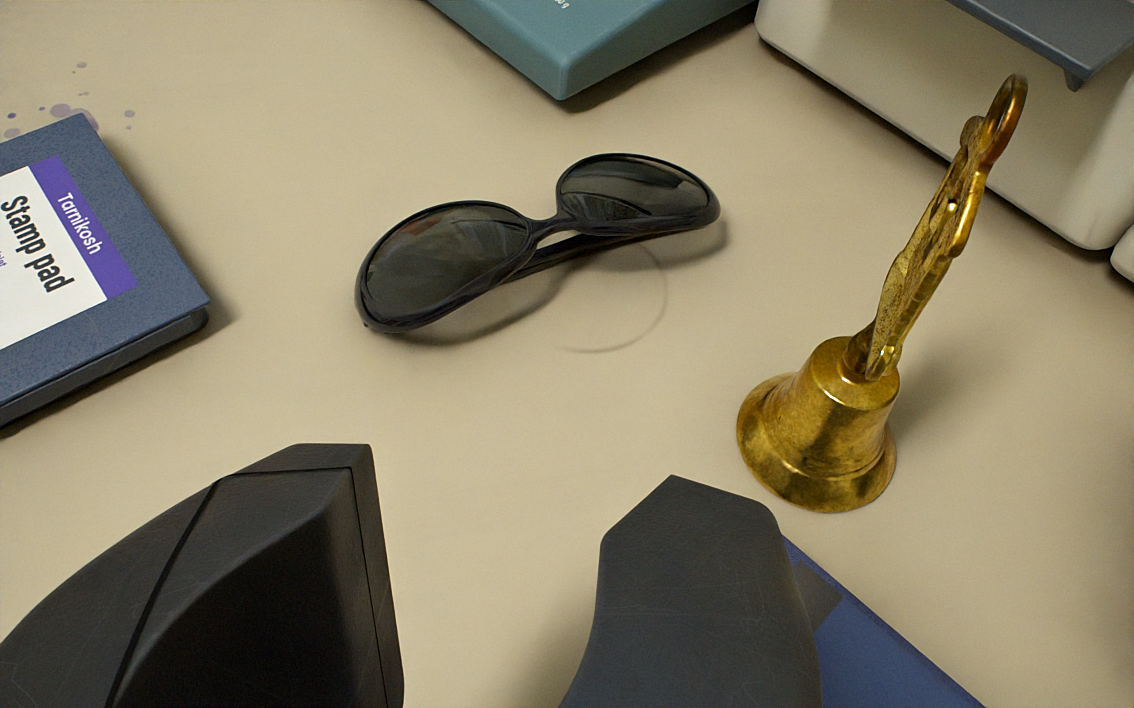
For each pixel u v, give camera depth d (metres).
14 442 0.272
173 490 0.267
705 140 0.375
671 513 0.117
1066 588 0.267
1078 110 0.308
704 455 0.286
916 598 0.263
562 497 0.274
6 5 0.399
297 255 0.324
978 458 0.292
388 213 0.338
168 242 0.303
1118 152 0.305
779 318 0.321
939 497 0.283
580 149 0.366
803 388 0.261
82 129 0.333
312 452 0.132
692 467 0.283
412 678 0.240
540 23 0.363
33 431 0.275
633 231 0.302
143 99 0.367
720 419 0.295
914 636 0.256
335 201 0.340
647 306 0.320
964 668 0.251
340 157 0.354
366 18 0.409
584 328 0.313
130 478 0.268
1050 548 0.275
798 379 0.266
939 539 0.274
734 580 0.102
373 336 0.305
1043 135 0.323
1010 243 0.352
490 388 0.296
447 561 0.260
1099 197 0.320
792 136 0.380
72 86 0.369
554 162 0.361
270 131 0.361
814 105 0.393
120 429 0.278
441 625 0.249
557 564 0.262
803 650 0.091
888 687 0.231
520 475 0.278
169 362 0.293
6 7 0.398
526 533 0.267
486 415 0.290
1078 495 0.287
